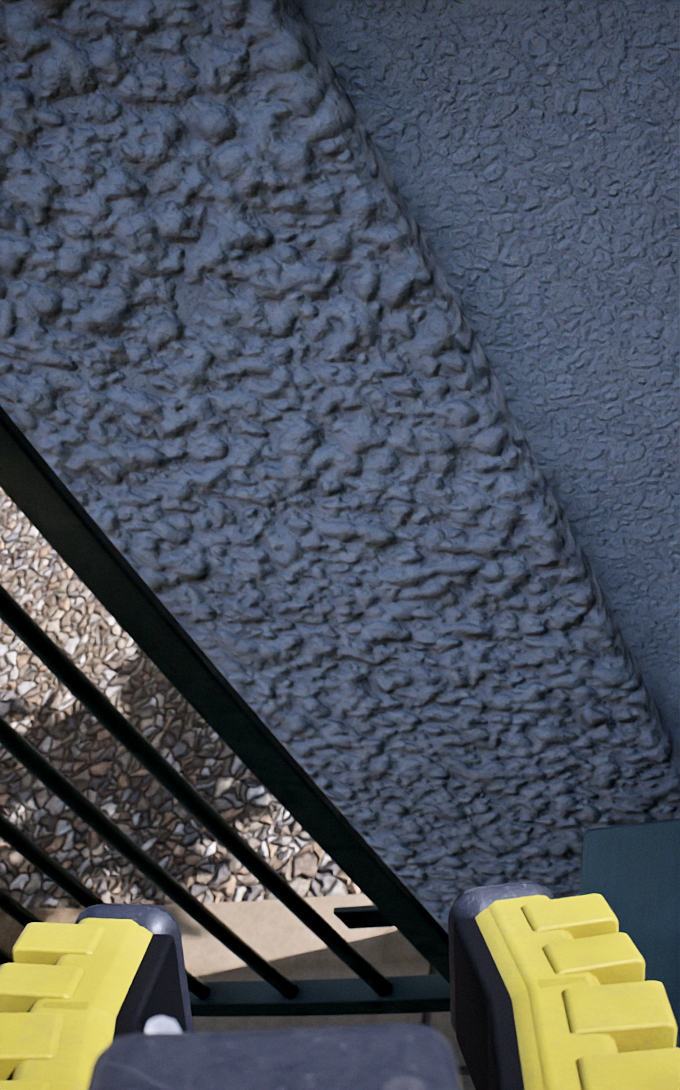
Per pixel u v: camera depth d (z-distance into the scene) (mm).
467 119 449
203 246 492
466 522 584
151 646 764
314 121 444
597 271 488
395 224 473
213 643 680
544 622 627
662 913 601
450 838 795
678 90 425
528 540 586
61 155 468
